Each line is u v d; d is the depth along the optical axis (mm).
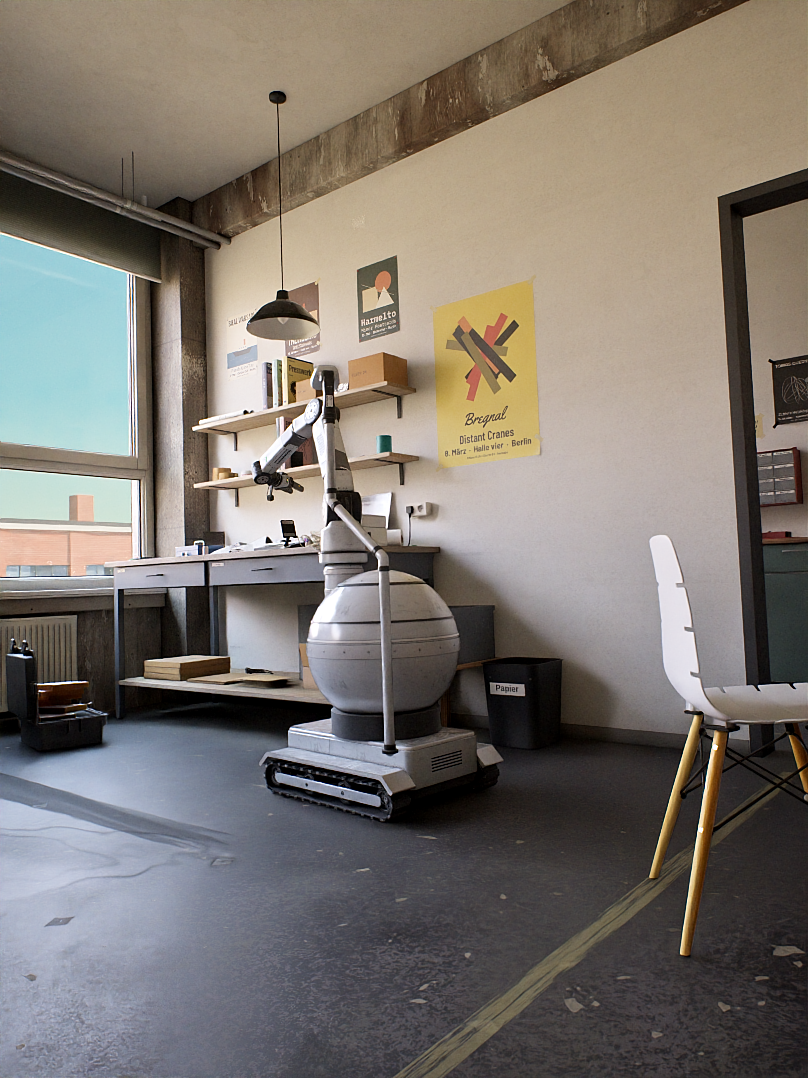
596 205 3612
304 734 2847
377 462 4223
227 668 4686
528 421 3803
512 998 1395
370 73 4067
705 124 3314
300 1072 1204
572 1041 1260
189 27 3688
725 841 2164
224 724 4297
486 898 1835
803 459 5079
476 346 4000
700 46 3335
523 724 3406
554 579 3697
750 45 3209
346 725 2663
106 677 4949
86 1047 1290
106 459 5077
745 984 1414
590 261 3623
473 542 3983
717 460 3250
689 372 3330
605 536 3545
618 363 3527
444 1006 1376
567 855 2098
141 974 1529
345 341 4565
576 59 3581
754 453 3278
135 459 5239
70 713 3887
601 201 3597
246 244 5131
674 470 3359
